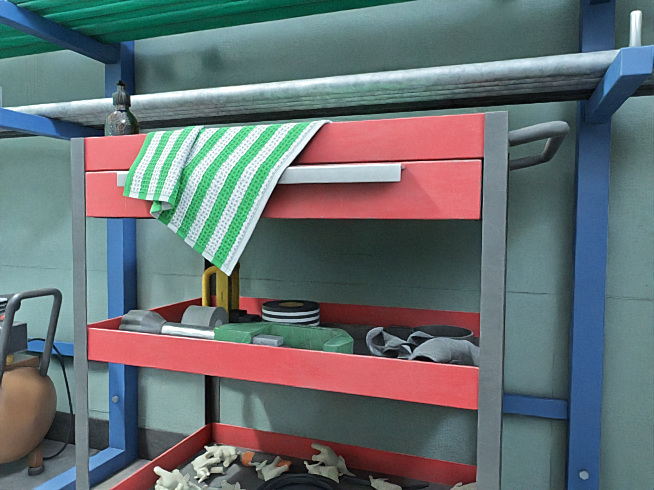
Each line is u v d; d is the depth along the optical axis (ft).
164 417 4.967
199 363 2.769
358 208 2.410
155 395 4.993
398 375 2.390
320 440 4.110
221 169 2.520
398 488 3.496
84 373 3.036
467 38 3.849
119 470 4.825
